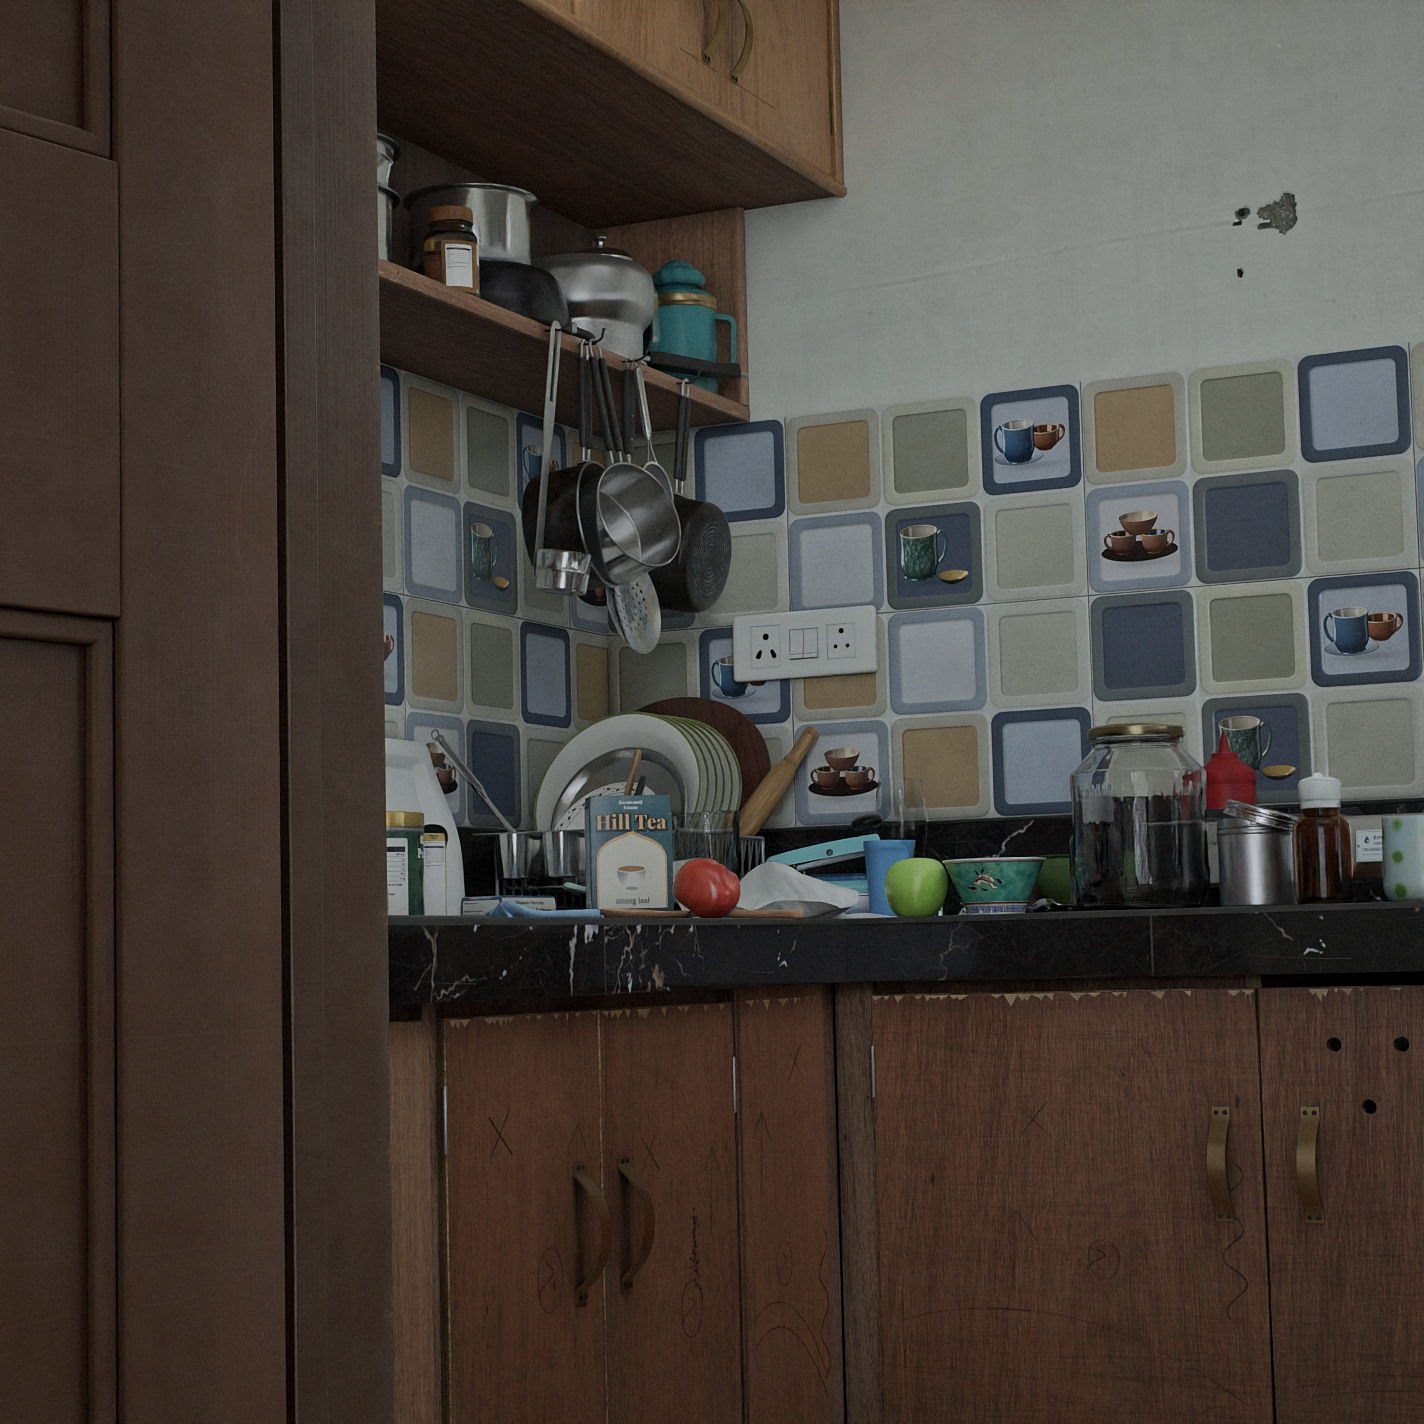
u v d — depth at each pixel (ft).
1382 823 9.771
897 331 12.902
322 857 4.322
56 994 3.686
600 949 8.595
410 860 10.518
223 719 3.928
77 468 3.740
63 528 3.711
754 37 12.271
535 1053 8.346
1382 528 11.800
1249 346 12.139
